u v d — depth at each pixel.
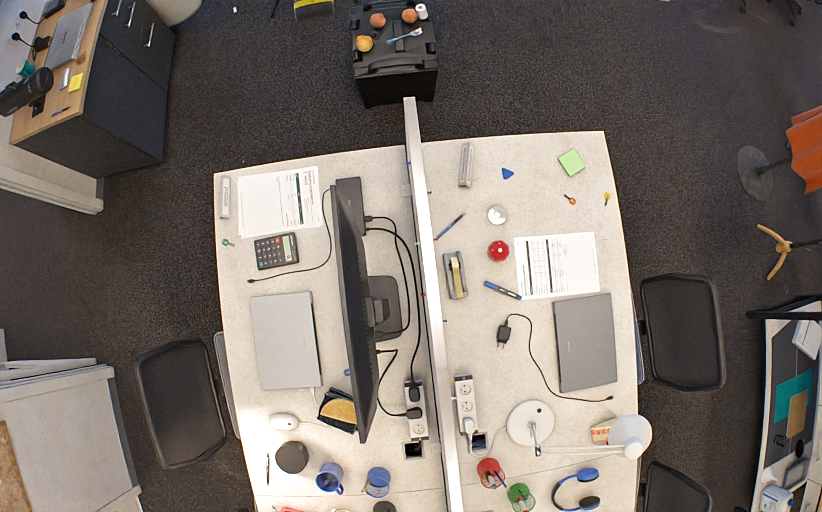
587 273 1.473
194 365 1.543
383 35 1.899
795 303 2.001
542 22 2.348
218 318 2.191
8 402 1.221
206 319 2.190
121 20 1.630
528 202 1.496
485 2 2.359
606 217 1.492
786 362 1.942
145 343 2.175
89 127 1.537
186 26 2.356
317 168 1.505
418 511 1.397
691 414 2.138
